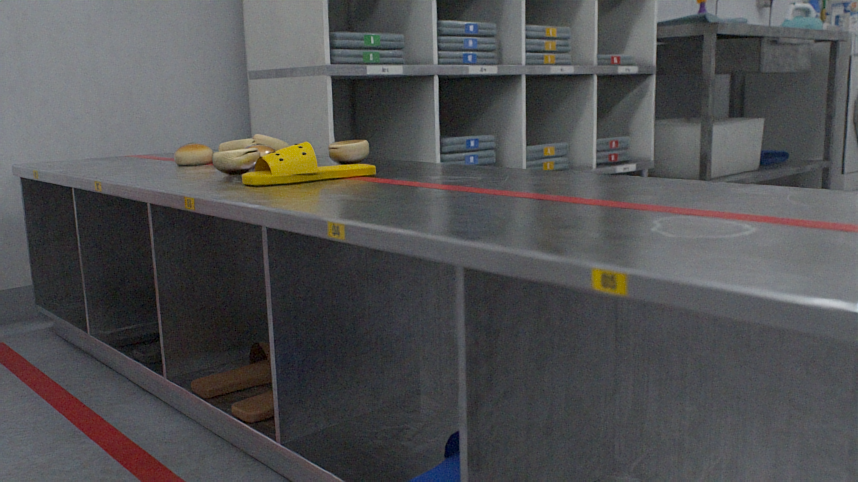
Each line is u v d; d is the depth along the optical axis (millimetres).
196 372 1504
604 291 680
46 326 2140
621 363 1042
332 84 2613
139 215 1808
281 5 2216
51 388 1678
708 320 939
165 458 1337
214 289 1518
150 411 1540
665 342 987
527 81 3133
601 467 1052
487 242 785
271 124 2345
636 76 3212
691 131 3336
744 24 3198
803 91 4231
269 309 1146
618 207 990
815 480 870
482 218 934
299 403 1196
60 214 2066
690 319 956
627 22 3207
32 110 2071
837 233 782
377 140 2610
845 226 816
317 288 1193
